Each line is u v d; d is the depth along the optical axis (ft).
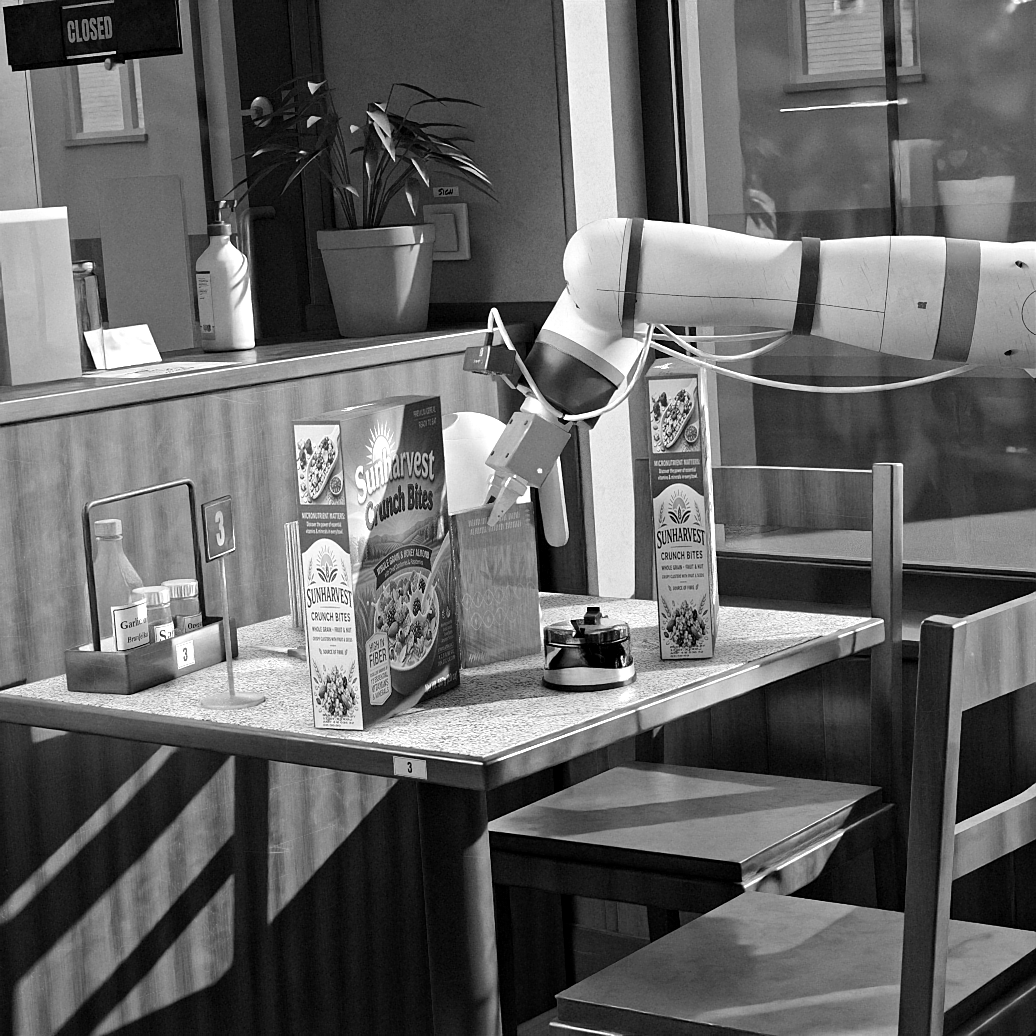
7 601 9.676
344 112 12.704
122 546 10.108
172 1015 10.438
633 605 9.693
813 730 11.433
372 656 7.914
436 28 12.229
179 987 10.461
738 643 8.848
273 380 10.669
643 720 8.013
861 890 11.401
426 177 11.427
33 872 9.837
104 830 10.106
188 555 10.384
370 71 12.548
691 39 12.145
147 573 10.217
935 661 7.039
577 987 8.109
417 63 12.342
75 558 9.924
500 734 7.715
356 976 11.285
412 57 12.357
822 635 8.900
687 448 8.510
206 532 8.236
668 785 10.551
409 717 8.027
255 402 10.637
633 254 8.255
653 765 10.904
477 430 9.298
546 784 12.264
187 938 10.482
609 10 11.942
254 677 8.805
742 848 9.553
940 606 11.528
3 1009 9.756
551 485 9.677
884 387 8.596
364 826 11.279
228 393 10.515
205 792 10.521
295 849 10.948
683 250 8.260
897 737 10.381
